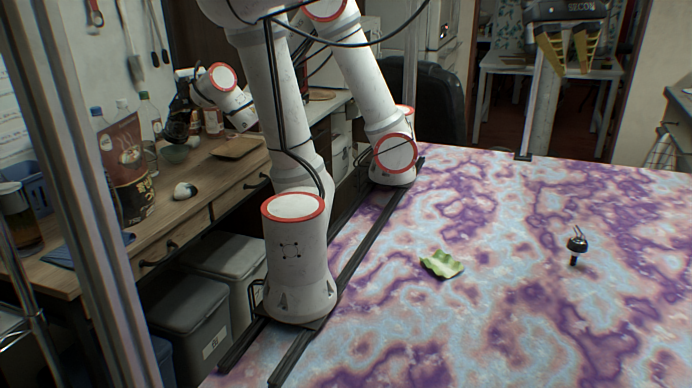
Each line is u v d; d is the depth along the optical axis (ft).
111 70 4.797
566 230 3.935
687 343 2.766
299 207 2.738
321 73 7.549
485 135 13.990
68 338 4.900
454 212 4.250
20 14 1.258
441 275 3.310
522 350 2.741
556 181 4.798
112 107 4.879
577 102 16.979
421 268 3.488
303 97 6.591
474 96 17.978
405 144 3.953
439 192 4.621
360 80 3.779
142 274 3.646
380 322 2.976
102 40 4.644
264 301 2.950
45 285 3.073
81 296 3.143
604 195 4.498
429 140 6.603
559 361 2.661
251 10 2.213
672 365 2.620
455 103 5.956
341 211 8.015
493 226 4.016
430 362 2.672
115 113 4.926
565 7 2.237
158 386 2.033
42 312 2.936
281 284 2.813
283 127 2.789
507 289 3.249
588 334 2.847
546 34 2.254
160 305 4.983
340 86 7.521
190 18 5.427
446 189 4.678
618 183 4.729
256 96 2.821
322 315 2.901
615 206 4.296
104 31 4.649
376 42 2.495
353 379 2.574
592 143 13.229
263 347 2.801
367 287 3.297
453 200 4.462
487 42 15.656
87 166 1.541
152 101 5.384
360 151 9.156
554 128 14.447
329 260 3.604
